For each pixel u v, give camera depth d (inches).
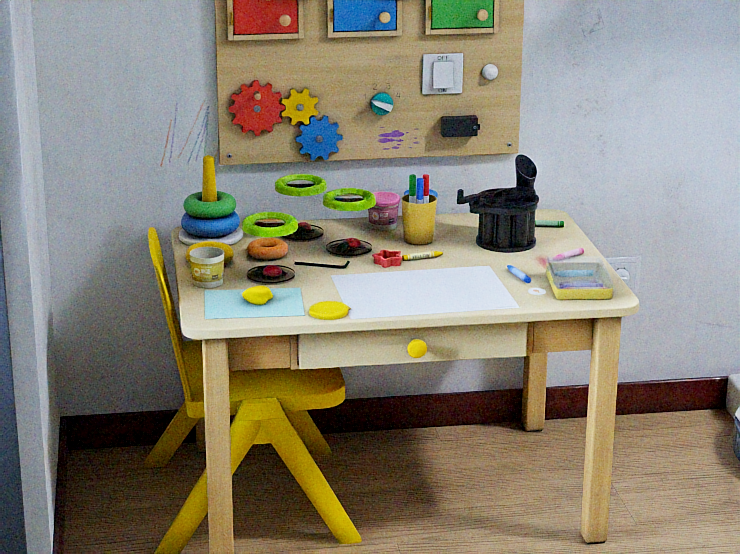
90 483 127.05
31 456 107.87
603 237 133.18
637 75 128.65
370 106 125.63
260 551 117.57
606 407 114.71
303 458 116.26
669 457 131.60
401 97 125.75
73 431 131.65
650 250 134.23
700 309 136.87
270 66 123.33
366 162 127.81
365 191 121.19
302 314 109.70
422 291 113.88
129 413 131.98
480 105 126.95
